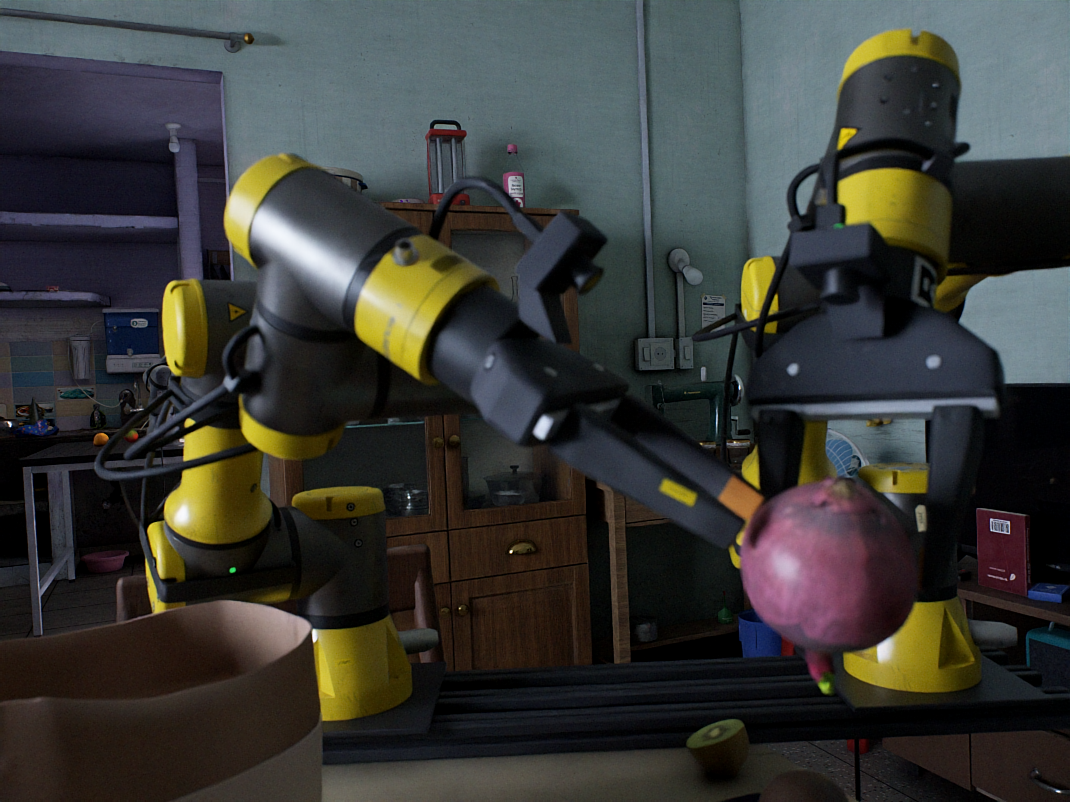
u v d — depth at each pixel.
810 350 0.432
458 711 0.857
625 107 3.146
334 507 0.819
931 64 0.456
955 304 0.700
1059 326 2.219
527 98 2.992
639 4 3.147
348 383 0.488
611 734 0.802
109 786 0.453
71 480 5.597
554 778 0.750
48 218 5.101
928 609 0.826
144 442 0.525
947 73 0.458
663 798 0.707
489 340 0.397
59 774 0.438
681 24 3.234
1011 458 2.110
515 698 0.858
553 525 2.639
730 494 0.410
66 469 3.944
